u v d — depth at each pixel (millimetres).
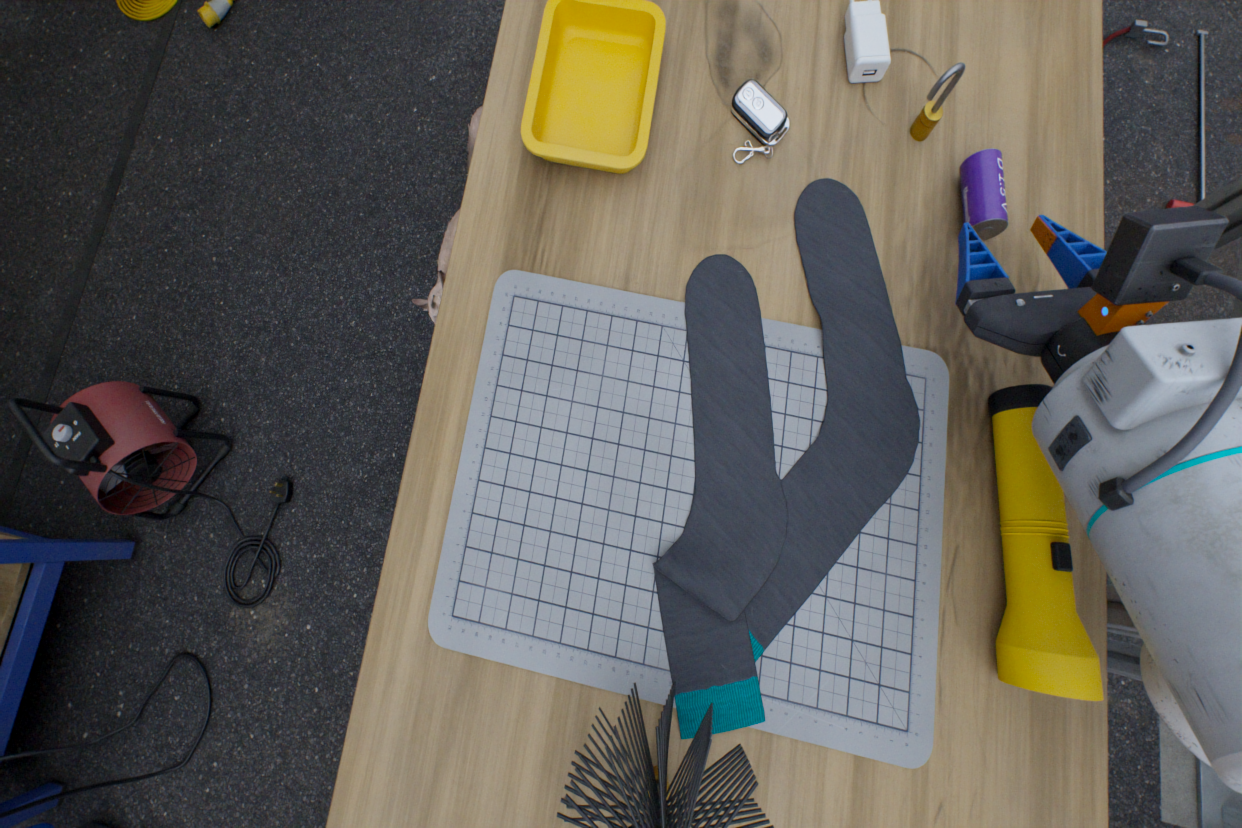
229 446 1364
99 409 1137
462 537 429
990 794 383
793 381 439
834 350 439
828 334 437
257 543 1318
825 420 431
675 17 511
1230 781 228
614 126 488
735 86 494
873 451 424
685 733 396
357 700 413
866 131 480
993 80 484
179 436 1217
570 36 507
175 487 1270
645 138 455
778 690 398
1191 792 1143
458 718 408
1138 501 265
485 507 432
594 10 488
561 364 451
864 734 390
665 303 456
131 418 1158
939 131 477
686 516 424
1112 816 1142
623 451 435
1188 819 1135
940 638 403
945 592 408
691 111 492
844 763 391
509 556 424
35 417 1412
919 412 430
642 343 451
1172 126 1418
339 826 398
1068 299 354
